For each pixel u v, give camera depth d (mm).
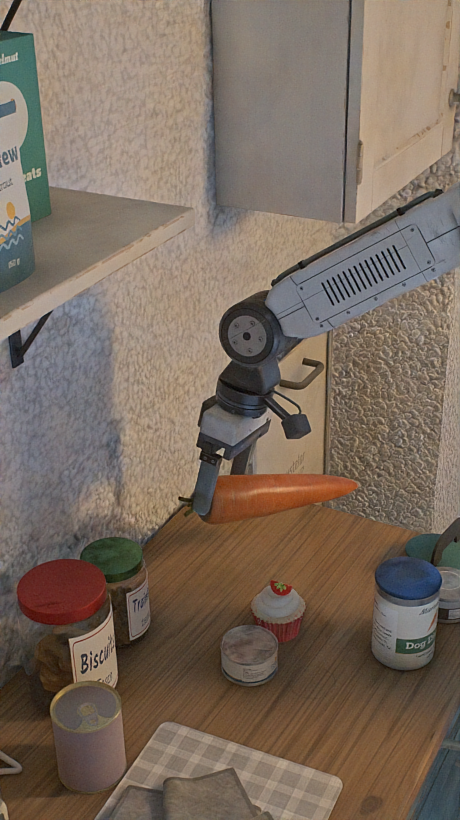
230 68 1404
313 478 1398
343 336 2013
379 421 2058
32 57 957
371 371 2017
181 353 1519
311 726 1209
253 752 1173
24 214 870
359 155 1368
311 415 1954
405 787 1130
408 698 1245
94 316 1300
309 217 1445
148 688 1267
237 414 1262
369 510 2166
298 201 1442
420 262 1113
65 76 1147
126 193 1303
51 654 1226
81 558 1298
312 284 1170
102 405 1359
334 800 1113
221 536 1537
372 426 2071
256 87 1398
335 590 1424
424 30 1515
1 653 1277
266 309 1201
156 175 1355
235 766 1156
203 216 1489
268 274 1723
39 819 1101
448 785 1484
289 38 1347
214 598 1413
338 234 1925
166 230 1003
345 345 2020
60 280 880
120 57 1230
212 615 1383
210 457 1261
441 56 1608
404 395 2005
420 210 1097
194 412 1592
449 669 1286
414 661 1277
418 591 1234
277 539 1528
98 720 1102
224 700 1247
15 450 1215
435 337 1922
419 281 1121
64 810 1111
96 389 1338
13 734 1206
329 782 1134
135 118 1285
